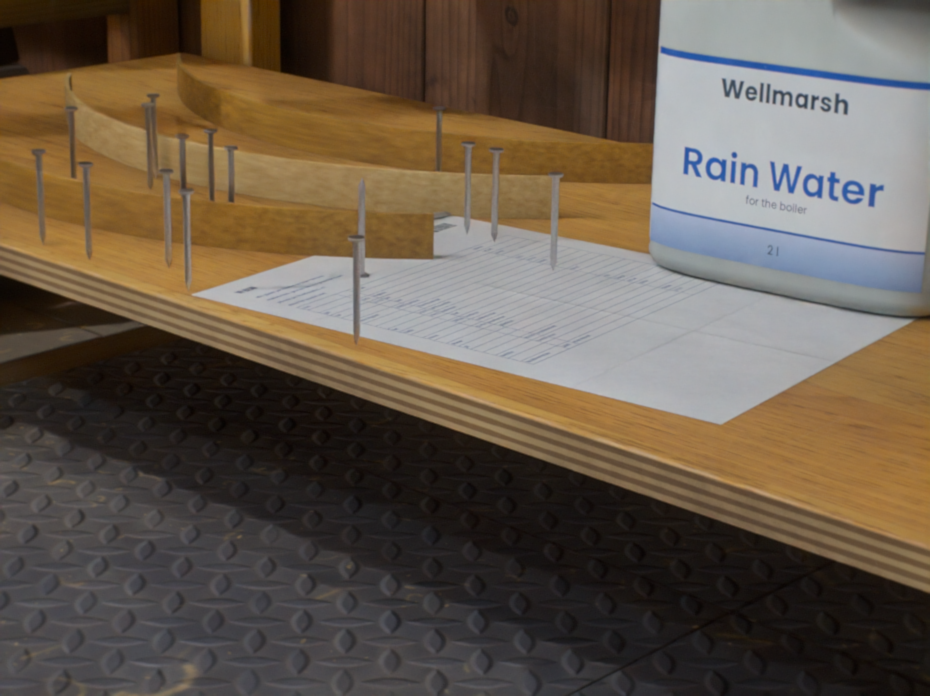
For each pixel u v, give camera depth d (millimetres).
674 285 1054
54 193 1155
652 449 830
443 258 1095
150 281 1045
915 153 976
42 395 1480
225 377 1525
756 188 1026
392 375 918
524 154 1267
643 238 1143
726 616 1151
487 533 1256
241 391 1496
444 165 1283
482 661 1093
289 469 1351
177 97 1497
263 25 1624
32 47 1927
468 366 926
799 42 994
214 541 1237
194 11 1757
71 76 1443
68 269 1071
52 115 1428
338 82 1653
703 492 809
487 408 881
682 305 1021
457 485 1330
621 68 1452
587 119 1483
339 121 1311
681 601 1168
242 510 1284
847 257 1005
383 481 1334
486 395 889
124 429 1417
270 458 1369
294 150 1338
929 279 994
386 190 1185
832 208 1003
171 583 1179
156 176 1256
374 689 1061
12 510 1277
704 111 1034
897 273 994
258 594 1167
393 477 1341
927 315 1013
